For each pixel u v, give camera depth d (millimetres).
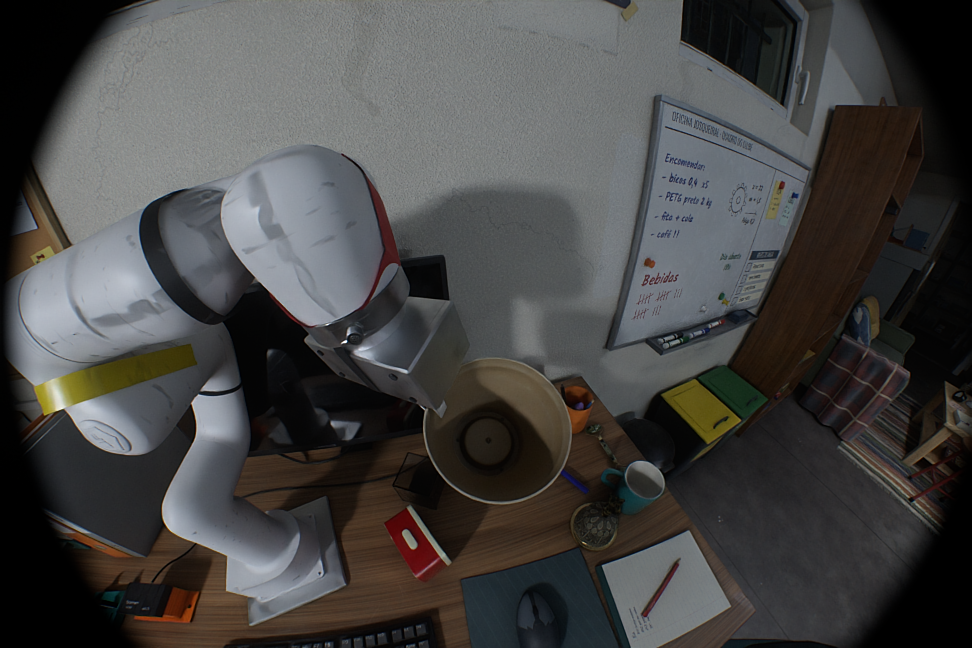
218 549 198
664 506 426
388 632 251
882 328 1299
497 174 446
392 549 372
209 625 197
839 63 474
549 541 393
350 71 291
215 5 172
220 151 278
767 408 1291
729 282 835
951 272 1622
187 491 182
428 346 158
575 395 633
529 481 267
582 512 406
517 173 454
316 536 359
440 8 276
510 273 560
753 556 703
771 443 1158
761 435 1219
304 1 215
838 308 1065
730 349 1208
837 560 562
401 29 279
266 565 254
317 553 333
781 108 605
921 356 1583
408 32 284
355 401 376
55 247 194
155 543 263
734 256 765
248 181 81
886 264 1276
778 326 997
